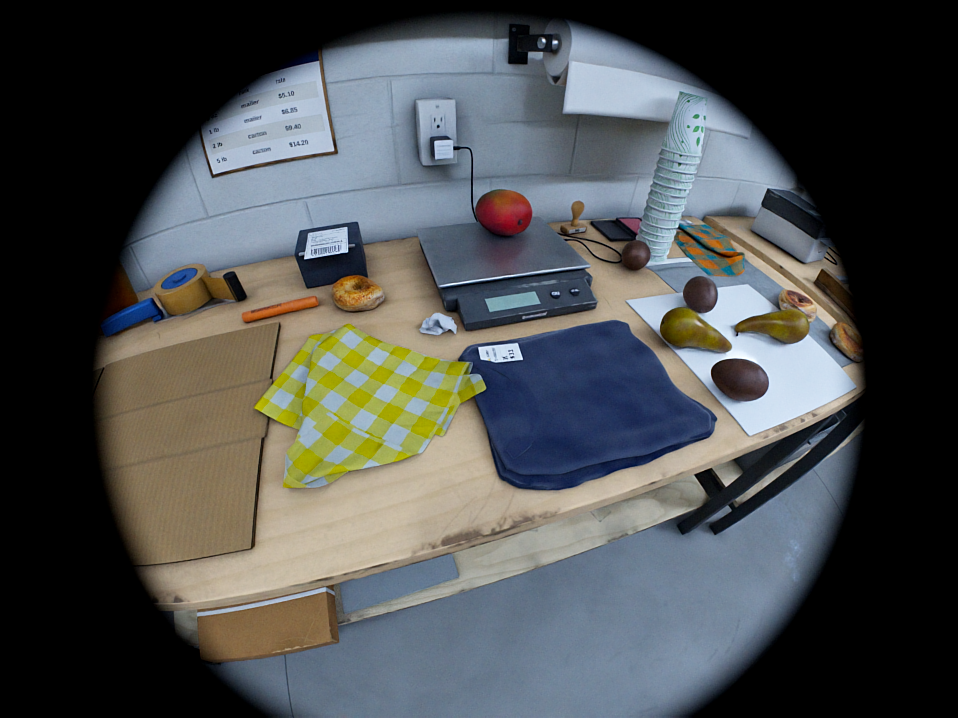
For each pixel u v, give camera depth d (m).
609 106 0.526
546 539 1.006
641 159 0.777
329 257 0.595
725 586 1.071
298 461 0.369
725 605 1.029
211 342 0.514
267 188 0.609
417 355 0.493
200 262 0.664
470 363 0.467
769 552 1.138
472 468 0.385
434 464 0.388
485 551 0.981
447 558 0.952
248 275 0.666
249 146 0.539
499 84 0.588
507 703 0.872
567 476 0.370
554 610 1.044
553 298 0.569
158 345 0.522
